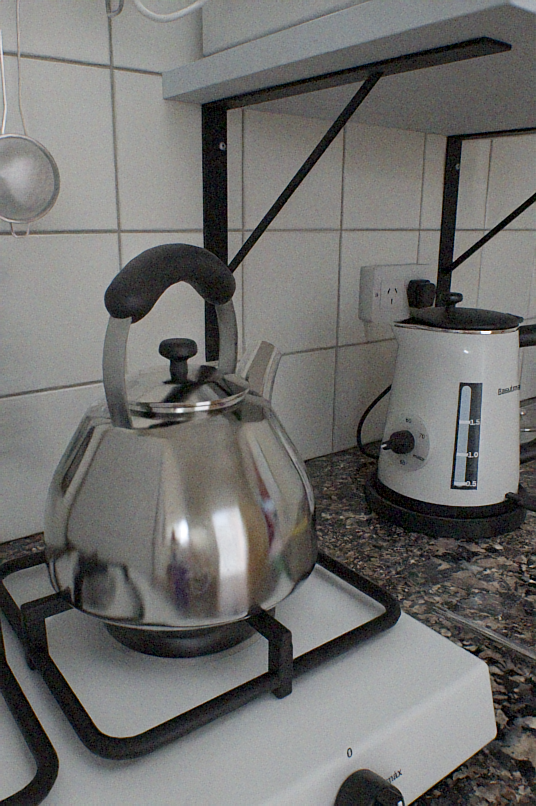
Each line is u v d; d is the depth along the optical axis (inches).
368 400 36.27
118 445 13.68
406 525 26.81
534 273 43.39
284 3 20.42
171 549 13.08
